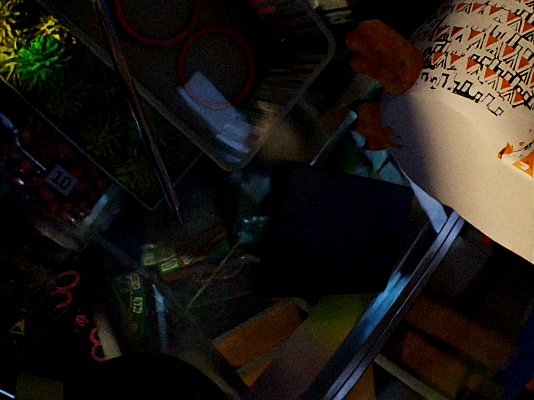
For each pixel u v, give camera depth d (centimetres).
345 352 26.8
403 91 15.5
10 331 98.9
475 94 13.4
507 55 13.5
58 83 32.8
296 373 27.0
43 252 100.4
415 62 14.7
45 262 101.3
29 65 29.4
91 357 115.2
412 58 14.7
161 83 28.6
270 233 19.2
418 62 14.7
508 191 14.3
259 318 142.6
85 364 114.5
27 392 11.9
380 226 23.1
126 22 25.5
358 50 15.8
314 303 162.4
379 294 27.1
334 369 26.6
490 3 14.9
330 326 27.9
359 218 22.0
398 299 27.4
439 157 16.5
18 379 12.3
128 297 117.8
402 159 18.8
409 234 28.5
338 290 22.6
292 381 26.7
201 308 133.4
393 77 15.3
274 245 19.2
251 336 140.2
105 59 21.0
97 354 116.1
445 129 15.0
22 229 95.7
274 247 19.2
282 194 18.8
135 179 41.3
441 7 17.1
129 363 14.2
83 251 68.2
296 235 19.8
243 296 141.7
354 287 23.3
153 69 28.0
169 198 16.0
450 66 14.0
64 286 105.8
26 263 98.2
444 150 15.9
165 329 127.7
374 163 93.7
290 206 19.1
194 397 13.4
